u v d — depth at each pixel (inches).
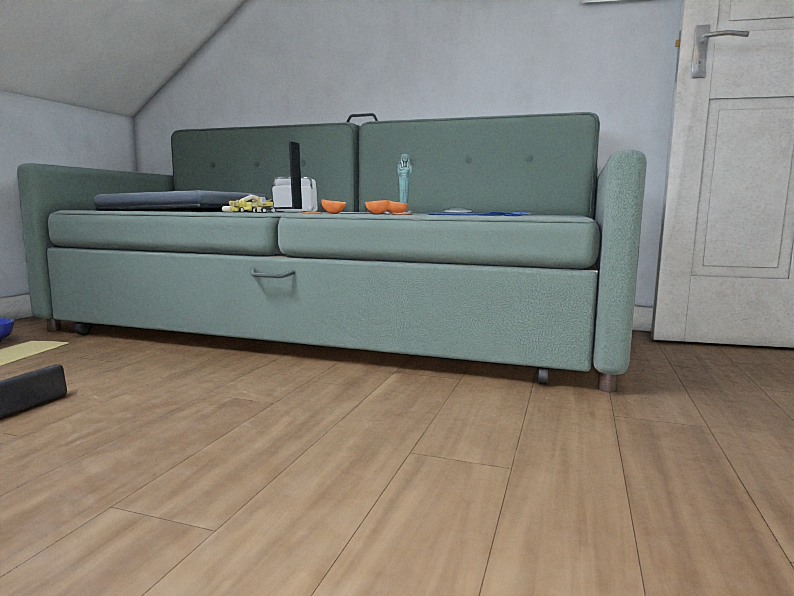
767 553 28.77
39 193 73.16
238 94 97.49
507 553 28.55
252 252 64.36
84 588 25.62
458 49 84.21
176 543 29.12
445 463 38.59
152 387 54.14
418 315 58.48
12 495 33.76
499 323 55.80
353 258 60.84
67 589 25.55
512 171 77.20
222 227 64.60
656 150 77.75
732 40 67.21
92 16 78.77
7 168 83.01
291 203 80.66
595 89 79.01
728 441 42.77
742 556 28.50
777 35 66.11
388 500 33.62
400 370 60.67
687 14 67.78
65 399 50.54
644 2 75.34
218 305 66.55
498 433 43.85
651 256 80.15
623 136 78.82
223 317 66.60
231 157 91.32
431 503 33.33
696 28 67.66
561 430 44.58
